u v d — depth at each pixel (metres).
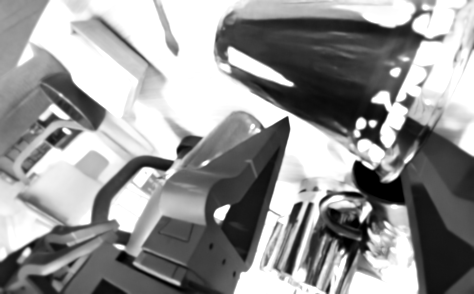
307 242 0.231
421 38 0.062
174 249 0.060
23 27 1.473
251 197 0.101
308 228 0.241
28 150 0.368
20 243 4.111
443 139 0.068
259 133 0.103
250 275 0.504
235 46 0.115
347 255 0.222
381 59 0.071
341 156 0.230
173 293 0.052
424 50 0.061
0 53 1.381
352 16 0.079
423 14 0.064
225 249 0.073
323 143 0.228
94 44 0.219
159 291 0.053
